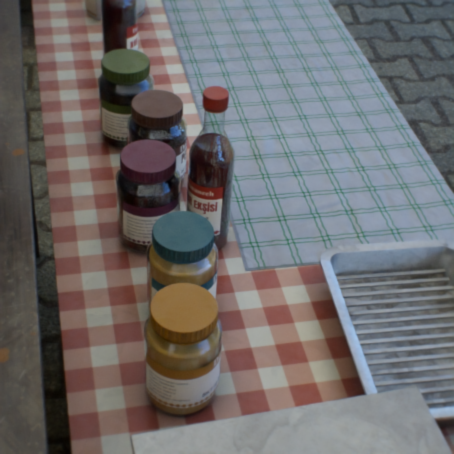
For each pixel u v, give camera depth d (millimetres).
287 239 1198
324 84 1520
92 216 1210
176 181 1117
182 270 991
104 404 966
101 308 1077
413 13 3411
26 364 773
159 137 1190
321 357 1039
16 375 762
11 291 840
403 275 1138
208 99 1028
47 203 2380
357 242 1202
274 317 1084
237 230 1206
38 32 1599
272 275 1142
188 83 1494
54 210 1215
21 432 717
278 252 1176
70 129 1368
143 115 1170
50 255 2224
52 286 2138
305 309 1098
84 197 1241
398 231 1226
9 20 1254
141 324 1061
